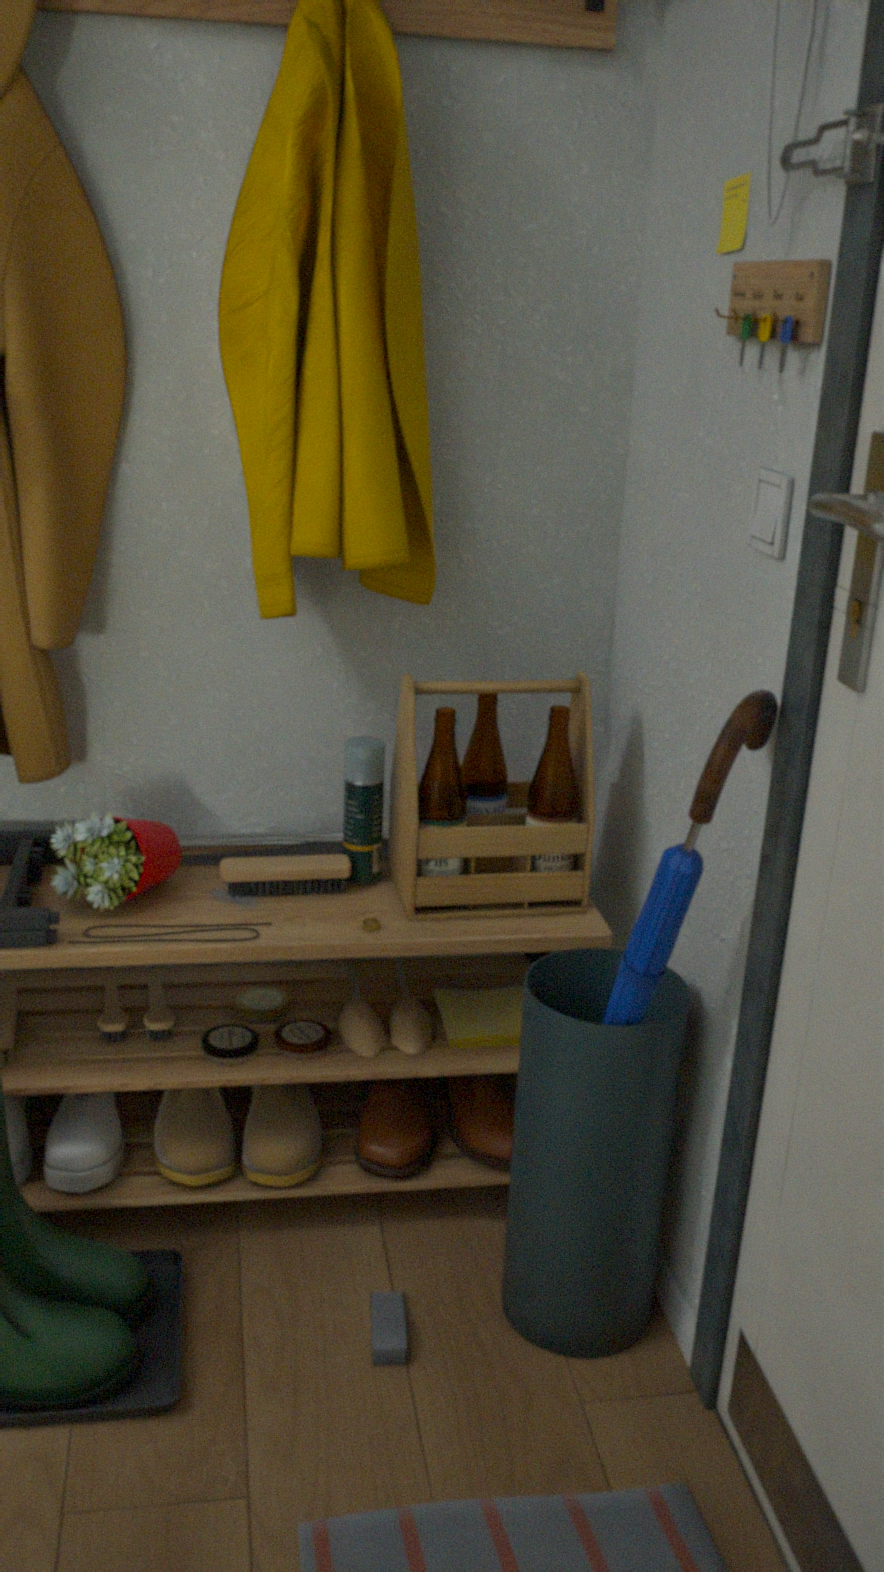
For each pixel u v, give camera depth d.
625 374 1.820
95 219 1.619
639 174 1.735
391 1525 1.394
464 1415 1.548
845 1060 1.235
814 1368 1.304
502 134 1.693
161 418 1.745
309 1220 1.865
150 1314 1.675
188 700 1.877
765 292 1.351
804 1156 1.324
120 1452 1.475
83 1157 1.743
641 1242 1.605
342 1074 1.748
